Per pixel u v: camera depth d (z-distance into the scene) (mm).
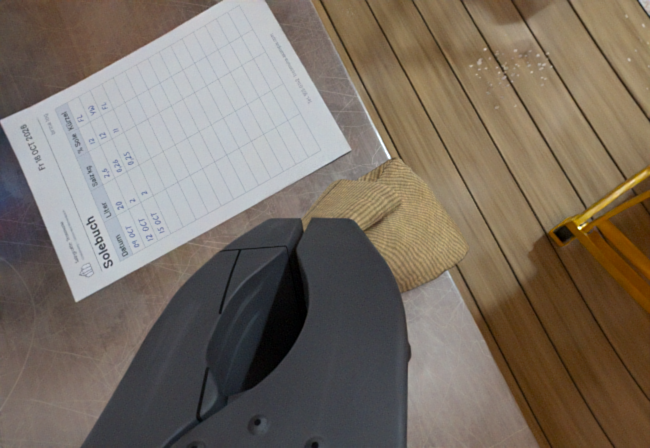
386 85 1243
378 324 100
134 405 90
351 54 1273
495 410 245
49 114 313
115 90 311
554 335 1076
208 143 295
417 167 1190
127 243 289
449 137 1195
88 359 279
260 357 135
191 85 304
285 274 137
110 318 282
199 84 303
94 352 280
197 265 281
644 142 1129
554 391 1054
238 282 118
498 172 1162
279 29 302
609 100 1158
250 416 85
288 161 285
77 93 314
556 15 1217
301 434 81
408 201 245
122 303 283
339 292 111
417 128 1210
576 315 1078
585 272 1092
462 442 245
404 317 103
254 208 283
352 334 99
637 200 883
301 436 81
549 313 1086
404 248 207
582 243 1001
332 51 296
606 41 1187
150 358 99
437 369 253
